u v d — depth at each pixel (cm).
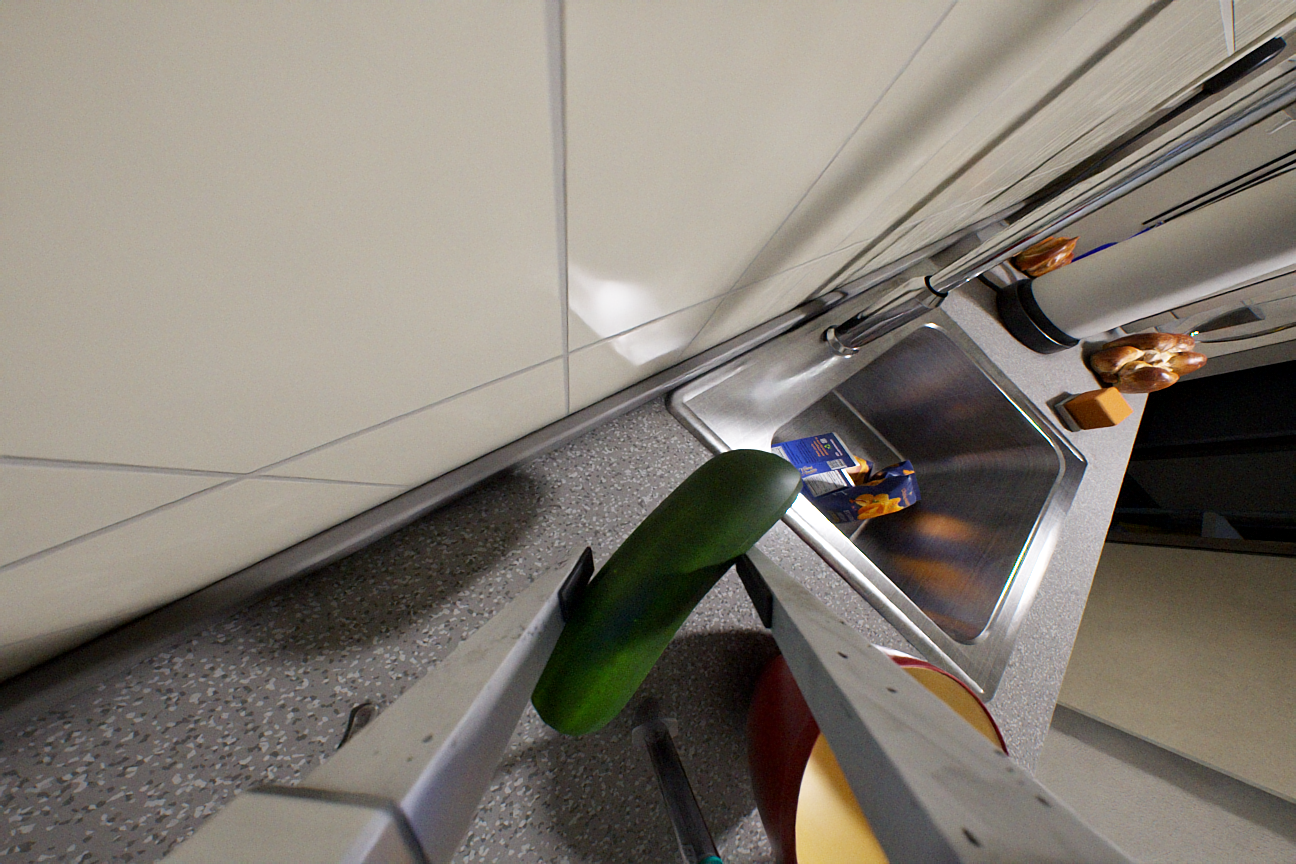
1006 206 45.9
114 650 9.7
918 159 10.8
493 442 13.8
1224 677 78.3
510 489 17.1
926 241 32.3
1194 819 70.5
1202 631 87.6
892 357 42.7
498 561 16.0
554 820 14.0
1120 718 81.0
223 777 11.4
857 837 14.2
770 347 26.2
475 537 16.0
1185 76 26.2
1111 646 94.6
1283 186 26.9
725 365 24.1
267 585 11.3
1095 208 15.2
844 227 13.2
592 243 5.8
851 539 45.0
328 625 13.4
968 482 43.3
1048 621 28.5
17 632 7.1
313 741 12.3
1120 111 24.4
